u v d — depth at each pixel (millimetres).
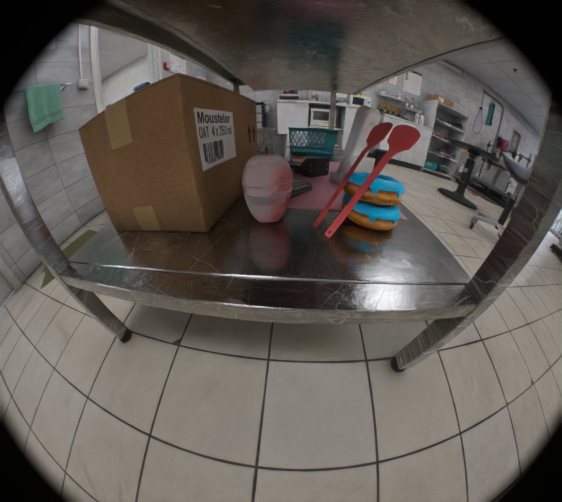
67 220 734
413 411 223
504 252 100
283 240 216
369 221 226
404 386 265
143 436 181
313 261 187
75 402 175
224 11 92
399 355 284
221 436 212
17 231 348
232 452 193
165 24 85
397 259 191
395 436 195
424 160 2375
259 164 188
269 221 242
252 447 202
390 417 224
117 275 169
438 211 983
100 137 137
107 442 145
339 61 270
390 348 333
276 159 190
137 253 200
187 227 229
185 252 199
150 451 164
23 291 362
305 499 132
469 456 110
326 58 264
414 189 1356
